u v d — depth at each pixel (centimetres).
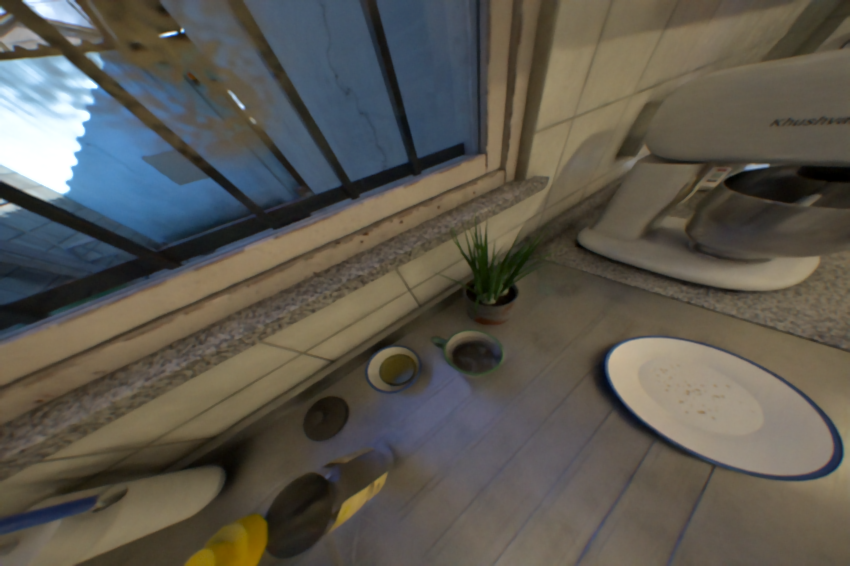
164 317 18.9
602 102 32.9
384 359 36.9
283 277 22.1
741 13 41.5
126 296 16.2
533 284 45.3
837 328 28.9
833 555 17.1
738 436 22.4
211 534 25.1
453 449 26.8
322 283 22.8
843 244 26.3
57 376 16.3
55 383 16.5
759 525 18.8
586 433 25.6
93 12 9.8
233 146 15.1
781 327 30.2
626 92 35.1
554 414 27.5
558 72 23.9
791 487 19.9
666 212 41.2
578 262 47.8
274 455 30.1
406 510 23.4
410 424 29.8
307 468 28.2
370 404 32.9
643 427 25.0
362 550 22.0
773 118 24.2
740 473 21.1
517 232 45.4
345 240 23.9
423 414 30.5
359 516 23.9
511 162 31.9
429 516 22.9
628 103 37.9
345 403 33.7
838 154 23.1
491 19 18.7
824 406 23.5
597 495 21.8
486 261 32.8
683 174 33.3
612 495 21.6
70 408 16.3
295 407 33.8
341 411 32.3
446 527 22.1
